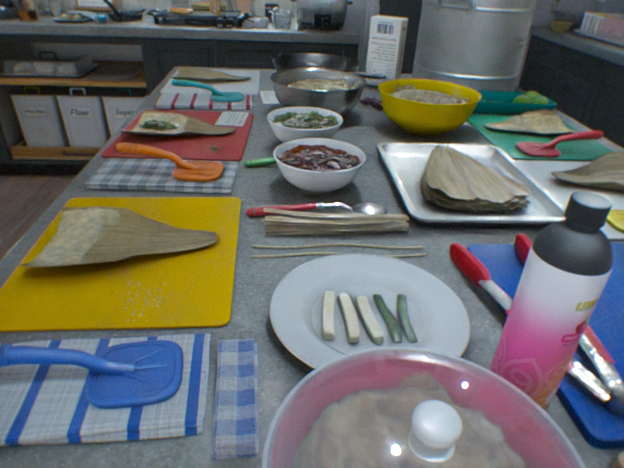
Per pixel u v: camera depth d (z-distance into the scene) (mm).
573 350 353
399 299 537
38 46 3118
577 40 2737
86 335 478
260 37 2584
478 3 1220
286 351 472
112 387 398
